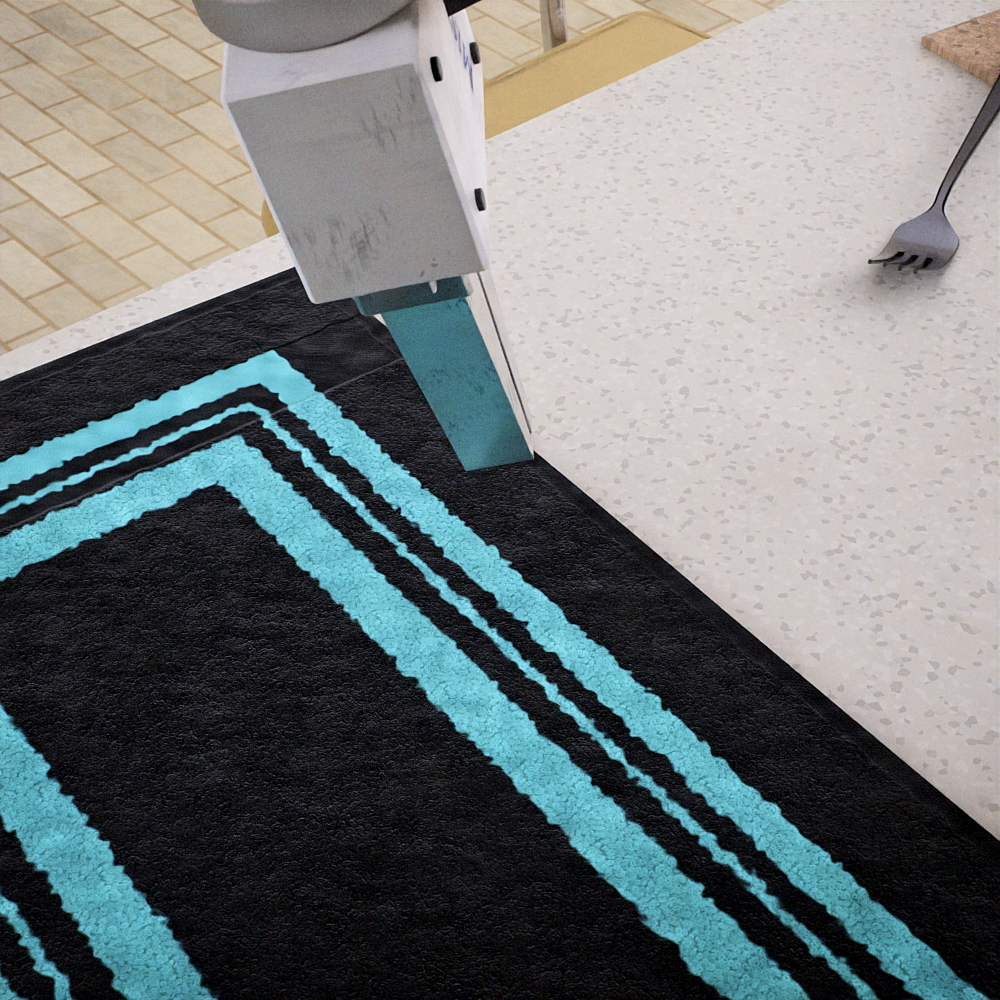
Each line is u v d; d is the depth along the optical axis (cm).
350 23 46.6
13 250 215.0
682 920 52.3
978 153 82.3
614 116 85.2
